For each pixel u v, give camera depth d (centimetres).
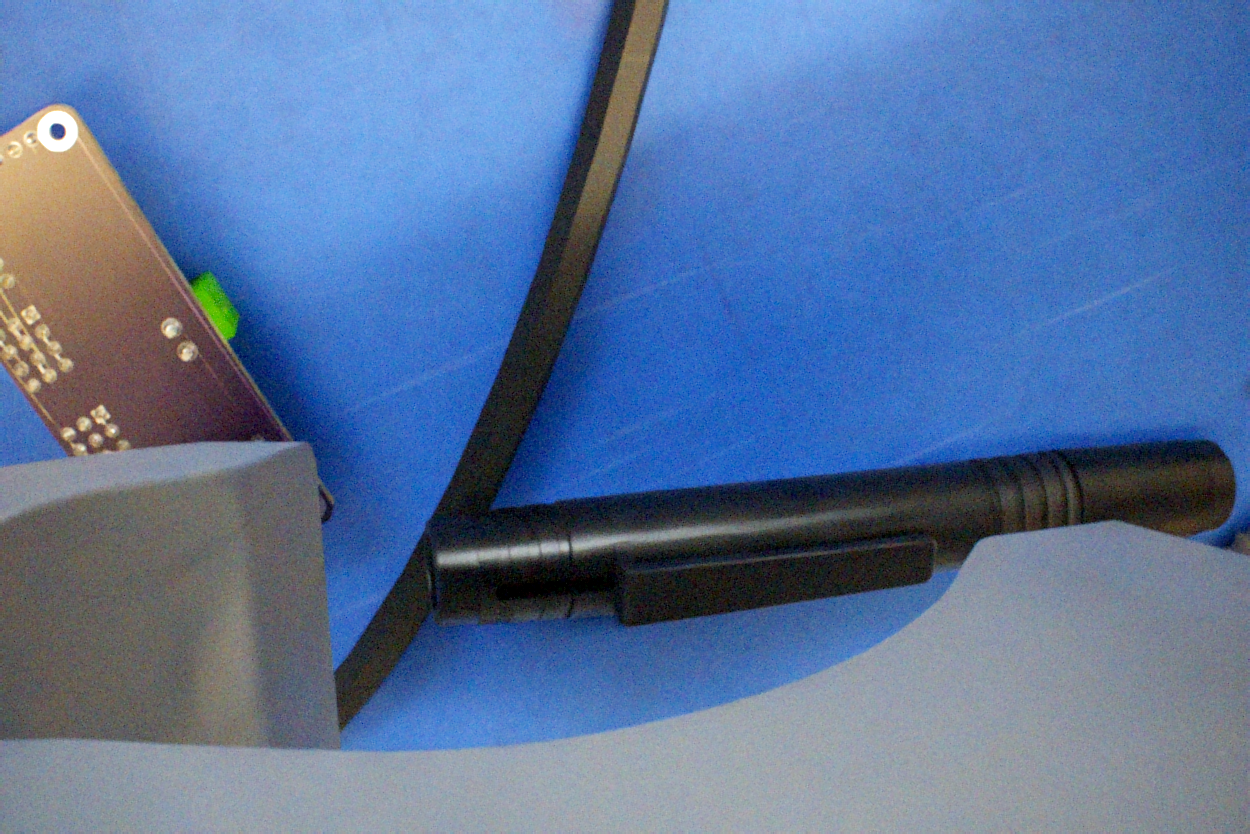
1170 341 20.6
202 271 17.2
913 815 5.0
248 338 17.6
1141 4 18.4
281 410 18.1
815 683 6.2
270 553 11.7
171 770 5.3
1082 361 20.4
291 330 17.7
